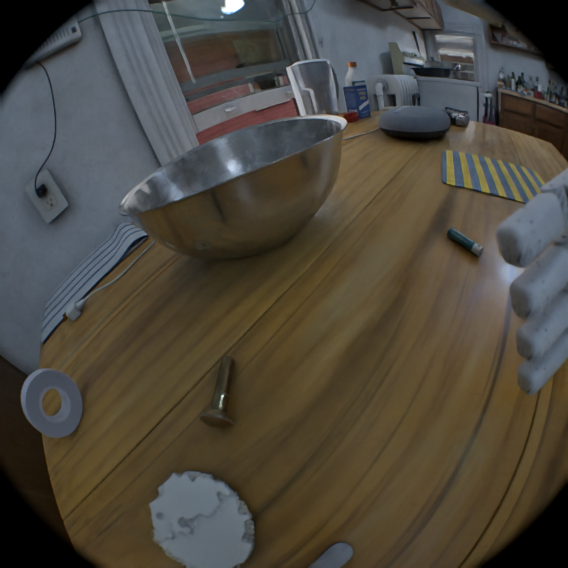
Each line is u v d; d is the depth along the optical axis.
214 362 0.185
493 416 0.098
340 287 0.207
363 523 0.082
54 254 0.431
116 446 0.140
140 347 0.216
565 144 0.972
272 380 0.163
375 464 0.107
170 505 0.095
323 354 0.168
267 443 0.131
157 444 0.140
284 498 0.104
